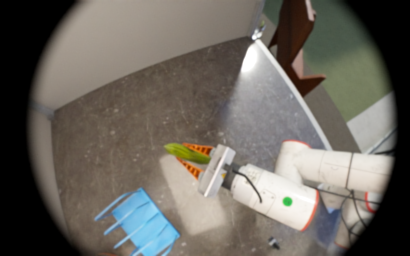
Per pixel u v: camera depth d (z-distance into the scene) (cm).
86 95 69.4
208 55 77.9
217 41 79.2
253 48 80.5
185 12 55.6
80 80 60.7
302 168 30.8
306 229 52.8
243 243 51.5
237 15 66.8
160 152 61.8
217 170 23.4
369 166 20.8
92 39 47.3
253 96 70.8
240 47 80.4
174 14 54.5
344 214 41.8
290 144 35.1
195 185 58.1
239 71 75.1
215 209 55.5
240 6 62.2
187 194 57.0
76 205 52.9
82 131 63.4
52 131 62.8
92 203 53.8
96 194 55.1
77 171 57.6
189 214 54.6
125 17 46.6
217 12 61.3
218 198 56.8
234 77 73.9
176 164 60.5
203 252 50.1
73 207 52.5
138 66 71.9
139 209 52.8
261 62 77.5
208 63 76.2
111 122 65.2
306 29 65.8
